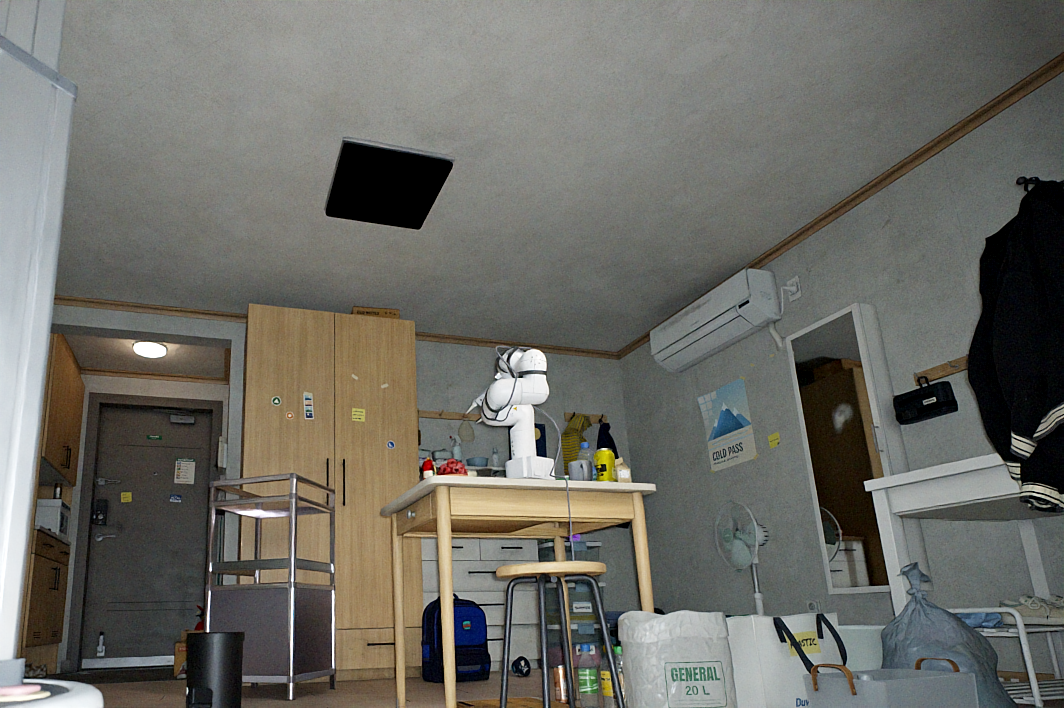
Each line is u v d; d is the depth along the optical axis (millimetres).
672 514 4374
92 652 4746
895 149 2855
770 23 2225
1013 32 2285
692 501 4195
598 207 3208
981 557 2599
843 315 3087
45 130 694
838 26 2243
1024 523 2393
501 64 2362
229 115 2566
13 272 643
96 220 3210
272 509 3182
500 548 3923
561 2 2129
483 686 2965
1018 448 1582
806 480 3386
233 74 2375
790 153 2863
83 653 4728
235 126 2624
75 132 2634
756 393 3725
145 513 5061
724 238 3504
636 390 4808
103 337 4129
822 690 1602
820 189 3114
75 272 3677
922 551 2794
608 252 3611
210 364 5036
